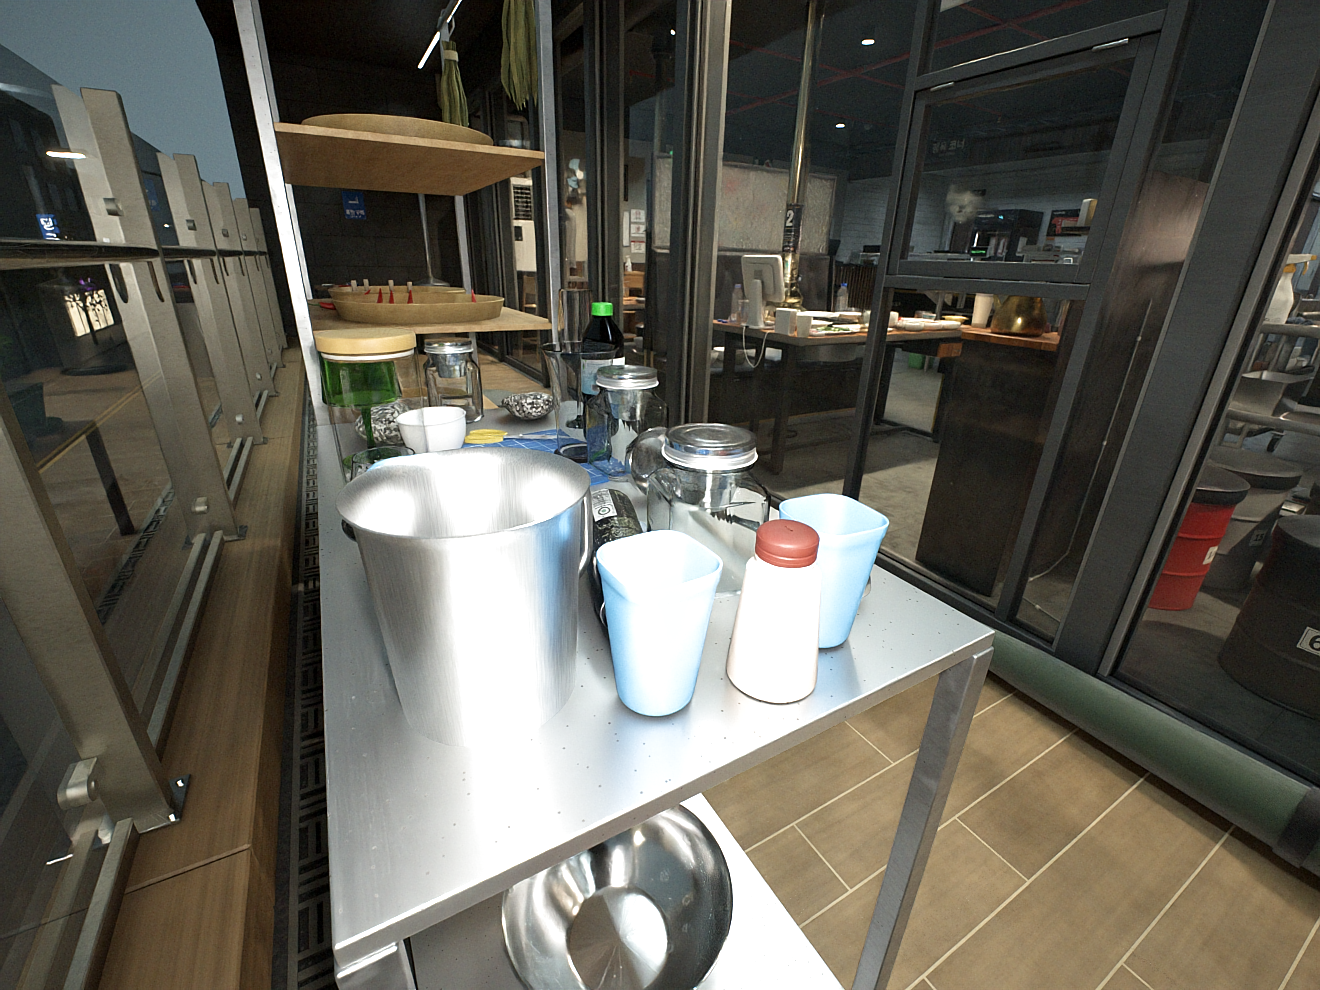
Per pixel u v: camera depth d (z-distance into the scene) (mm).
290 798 1124
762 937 735
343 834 269
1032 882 1005
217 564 1602
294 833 1054
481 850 264
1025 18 3912
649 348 3708
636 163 7193
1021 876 1015
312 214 5733
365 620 429
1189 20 1105
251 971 741
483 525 390
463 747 320
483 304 1123
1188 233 1732
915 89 1598
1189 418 1168
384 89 5675
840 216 9098
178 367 1561
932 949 902
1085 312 1331
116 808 854
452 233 6430
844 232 9251
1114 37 1192
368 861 257
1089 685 1321
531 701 323
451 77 1470
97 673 783
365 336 586
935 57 4961
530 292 5856
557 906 746
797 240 2902
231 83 5102
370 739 323
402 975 245
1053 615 1803
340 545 538
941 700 465
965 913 954
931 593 1833
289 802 1116
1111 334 1699
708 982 686
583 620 437
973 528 1902
